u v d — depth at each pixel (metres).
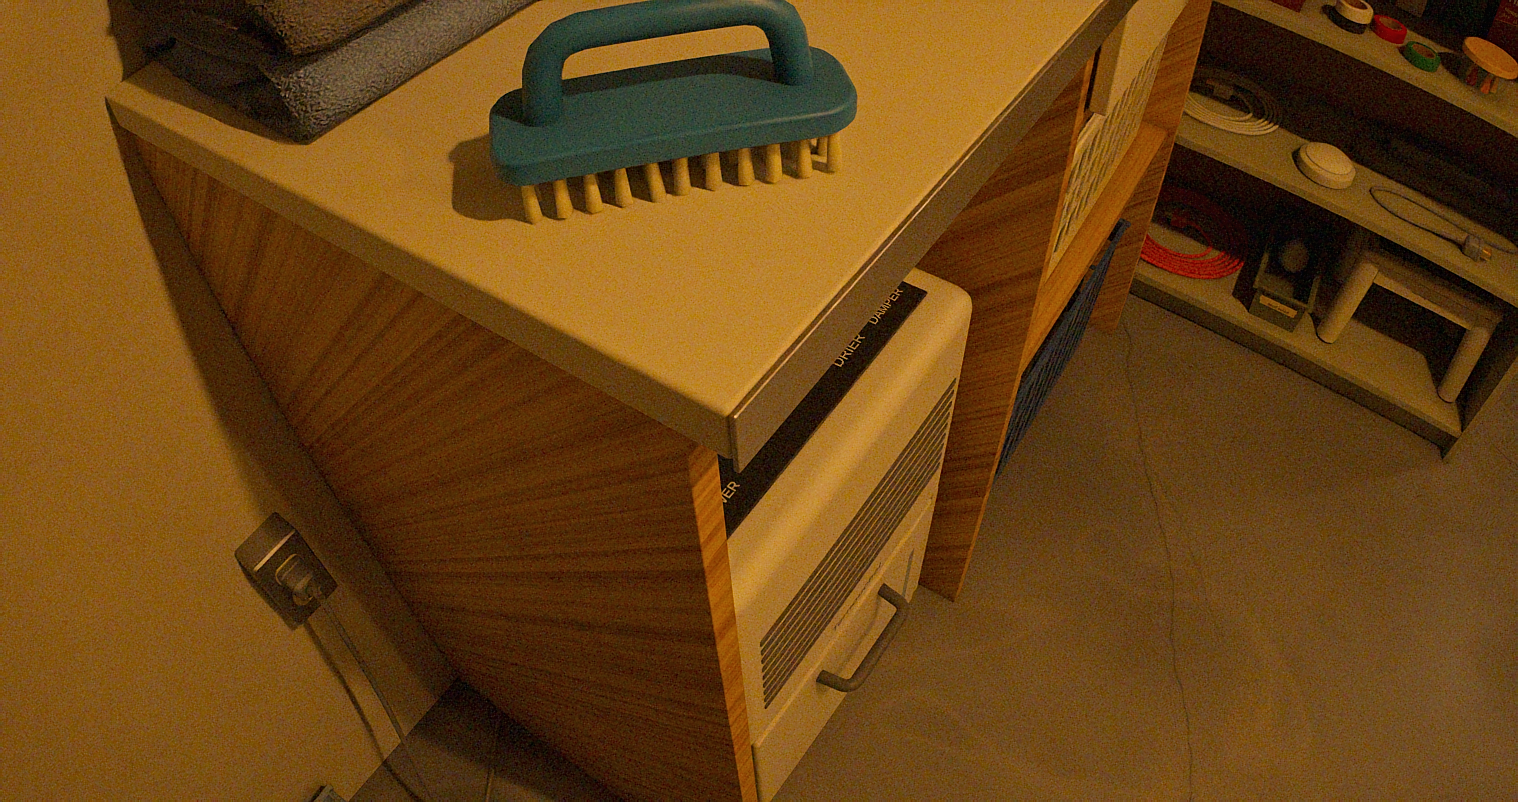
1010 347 0.879
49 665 0.643
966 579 1.286
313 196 0.407
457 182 0.405
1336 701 1.130
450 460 0.553
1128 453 1.403
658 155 0.362
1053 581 1.277
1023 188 0.744
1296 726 1.115
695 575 0.445
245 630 0.843
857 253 0.364
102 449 0.626
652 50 0.467
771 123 0.362
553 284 0.360
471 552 0.678
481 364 0.424
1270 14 1.091
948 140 0.409
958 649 1.223
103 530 0.653
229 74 0.444
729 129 0.361
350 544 0.932
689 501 0.392
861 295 0.365
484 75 0.462
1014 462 1.402
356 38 0.431
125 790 0.764
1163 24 0.729
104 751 0.726
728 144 0.365
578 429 0.408
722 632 0.495
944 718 1.165
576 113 0.369
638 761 0.866
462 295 0.376
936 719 1.165
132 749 0.757
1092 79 0.662
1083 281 1.511
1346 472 1.360
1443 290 1.229
